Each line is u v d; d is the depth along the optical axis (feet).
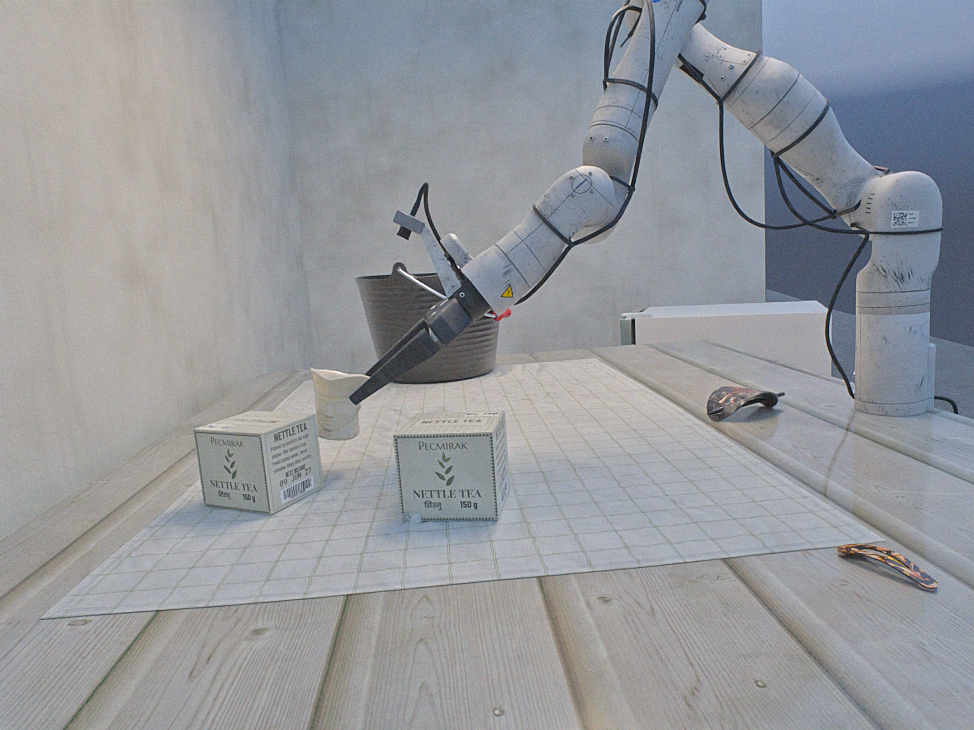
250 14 6.775
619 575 1.773
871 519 2.002
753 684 1.297
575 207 2.601
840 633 1.442
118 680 1.448
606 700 1.283
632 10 2.826
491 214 8.722
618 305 9.023
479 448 2.153
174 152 4.483
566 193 2.619
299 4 8.173
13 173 2.717
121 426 3.472
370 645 1.525
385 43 8.313
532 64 8.476
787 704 1.233
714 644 1.437
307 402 4.339
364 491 2.562
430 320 2.606
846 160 3.099
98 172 3.428
